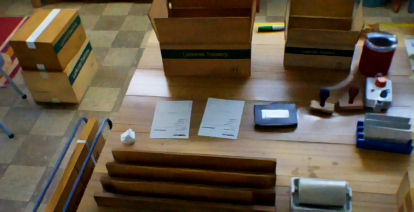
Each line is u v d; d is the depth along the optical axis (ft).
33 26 7.946
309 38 3.797
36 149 7.659
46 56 7.740
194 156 3.109
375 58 3.715
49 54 7.686
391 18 9.768
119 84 8.857
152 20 3.781
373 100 3.512
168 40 3.846
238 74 4.054
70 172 5.040
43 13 8.294
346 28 4.193
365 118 3.282
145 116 3.771
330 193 2.746
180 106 3.818
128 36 10.226
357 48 4.233
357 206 2.899
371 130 3.164
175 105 3.834
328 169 3.154
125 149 3.318
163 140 3.531
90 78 9.026
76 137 7.795
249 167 3.099
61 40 7.773
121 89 8.727
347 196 2.841
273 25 4.589
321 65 4.027
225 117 3.658
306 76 3.981
